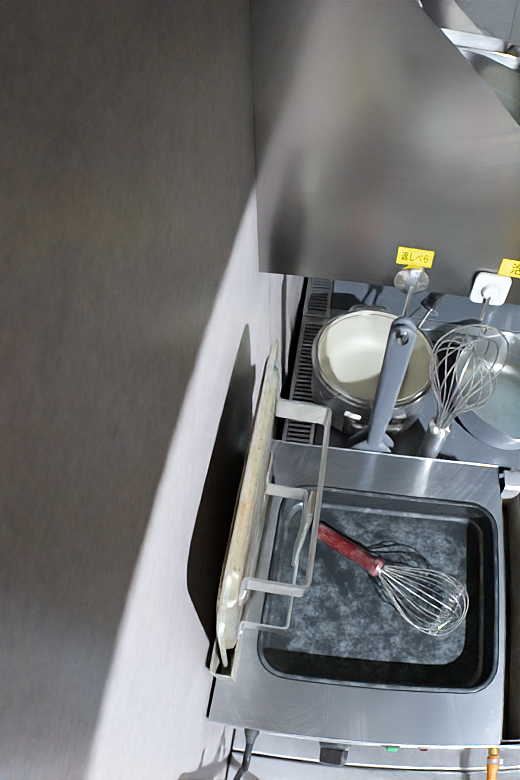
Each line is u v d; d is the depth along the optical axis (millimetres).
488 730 438
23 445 126
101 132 142
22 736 124
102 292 163
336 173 390
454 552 594
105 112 142
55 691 147
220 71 256
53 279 131
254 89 343
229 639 419
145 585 242
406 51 302
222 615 289
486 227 403
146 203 189
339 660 523
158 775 288
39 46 100
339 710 462
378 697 468
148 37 158
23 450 126
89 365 161
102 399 174
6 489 119
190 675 371
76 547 162
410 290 459
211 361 336
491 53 575
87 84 127
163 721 294
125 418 198
